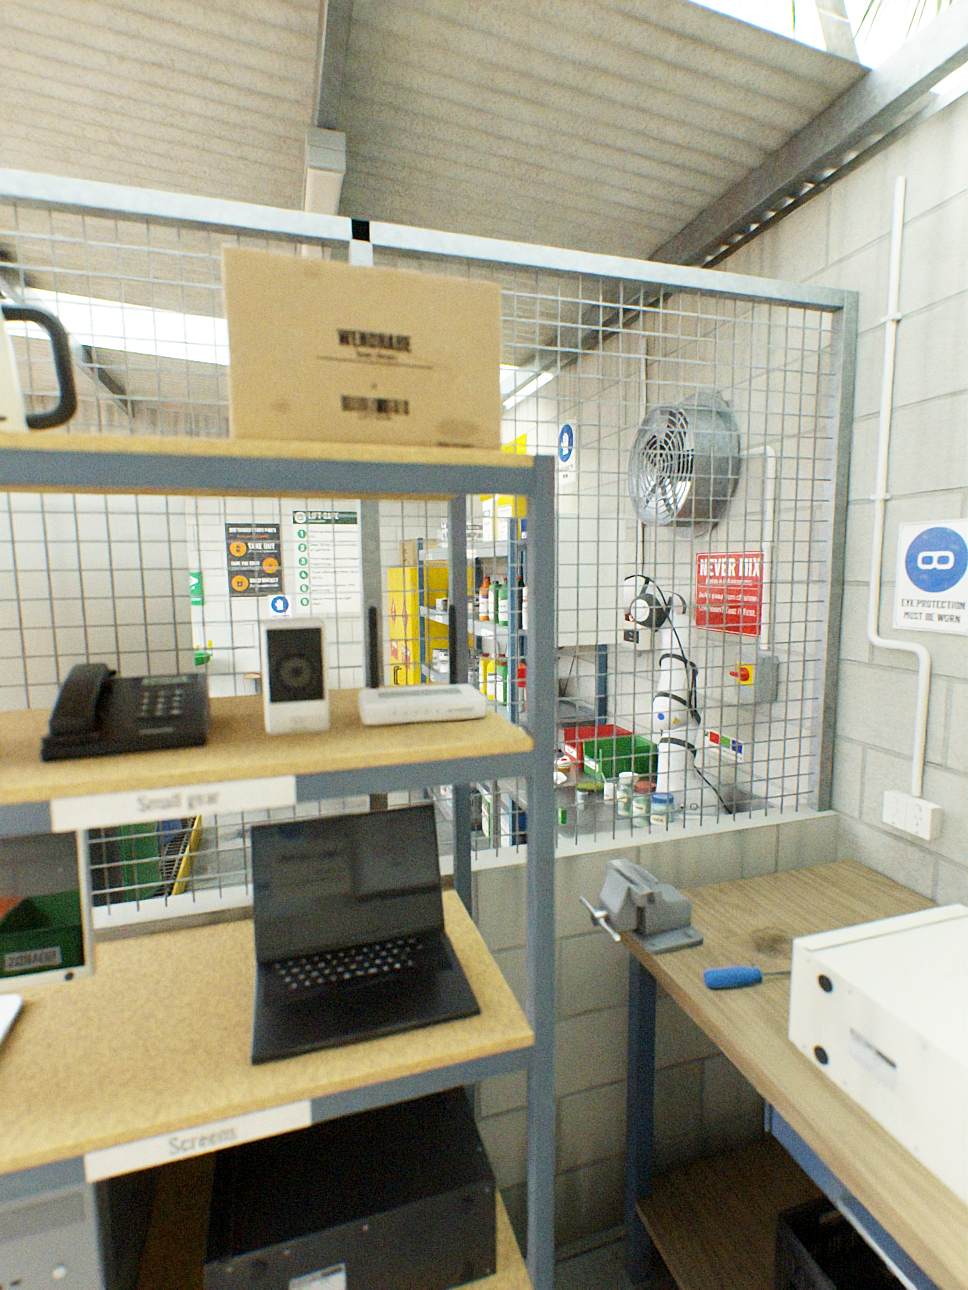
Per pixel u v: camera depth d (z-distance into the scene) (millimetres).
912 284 1433
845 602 1642
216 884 3401
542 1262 987
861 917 1375
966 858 1377
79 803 726
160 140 1824
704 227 1984
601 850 1486
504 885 1420
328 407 831
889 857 1555
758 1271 1313
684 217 2033
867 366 1550
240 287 783
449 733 910
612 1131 1583
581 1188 1575
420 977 1040
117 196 1088
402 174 1904
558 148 1743
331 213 1782
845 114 1490
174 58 1515
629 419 2593
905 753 1502
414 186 1973
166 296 2864
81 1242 819
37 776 741
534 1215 975
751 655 1885
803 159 1611
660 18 1328
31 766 779
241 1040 928
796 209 1734
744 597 1991
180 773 754
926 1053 801
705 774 2178
